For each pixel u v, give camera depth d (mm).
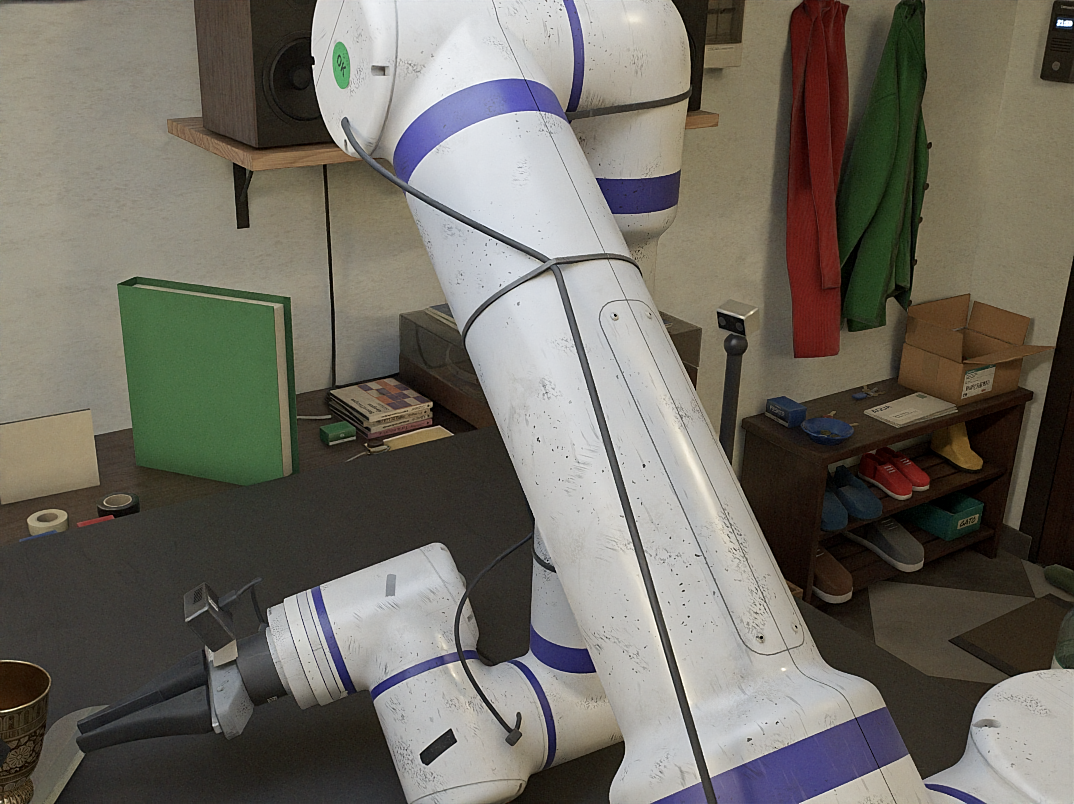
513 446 703
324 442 2042
